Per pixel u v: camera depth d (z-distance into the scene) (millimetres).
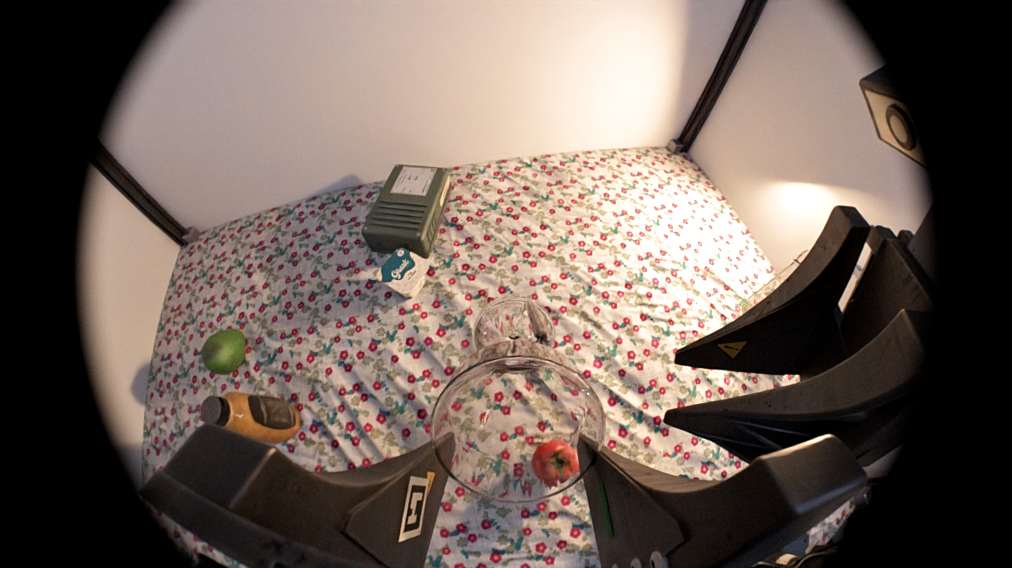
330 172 514
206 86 280
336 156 490
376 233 433
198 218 461
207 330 383
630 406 376
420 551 78
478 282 466
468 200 554
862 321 70
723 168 597
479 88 463
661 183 619
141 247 349
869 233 74
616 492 77
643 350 420
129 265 316
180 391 321
